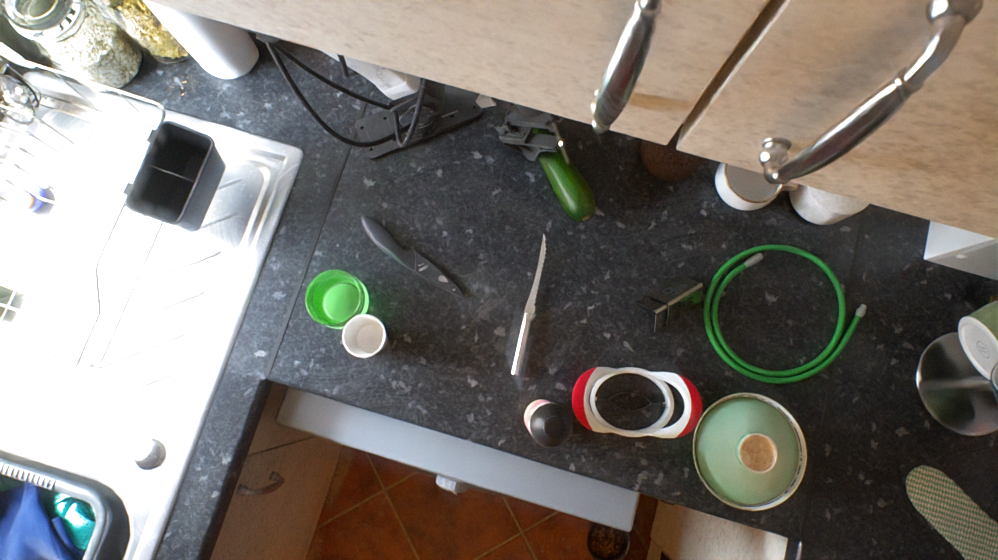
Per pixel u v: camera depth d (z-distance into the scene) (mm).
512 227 921
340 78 961
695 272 911
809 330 897
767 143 350
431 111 827
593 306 900
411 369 882
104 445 862
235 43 894
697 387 881
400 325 893
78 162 943
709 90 344
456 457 923
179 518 843
